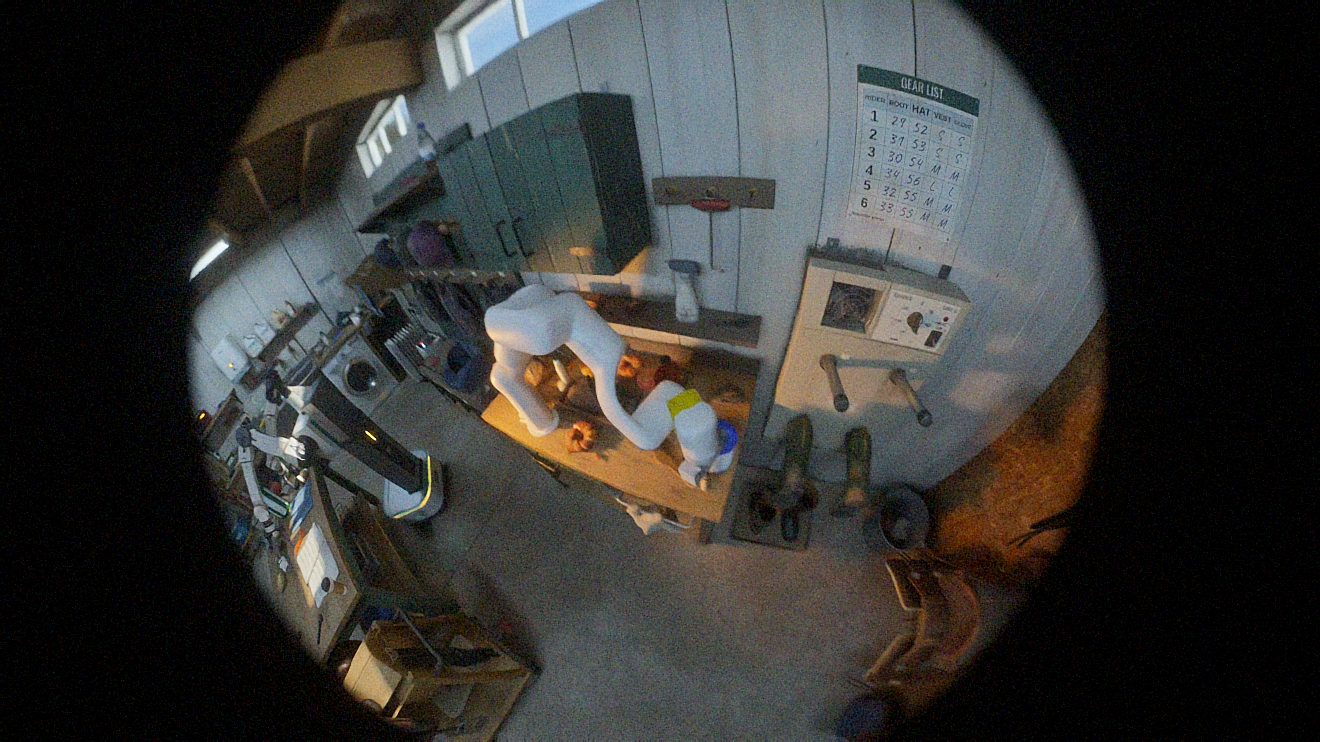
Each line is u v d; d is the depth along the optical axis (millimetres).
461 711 369
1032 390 393
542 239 650
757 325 782
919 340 509
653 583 1097
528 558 1223
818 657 623
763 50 342
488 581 1096
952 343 536
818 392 779
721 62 394
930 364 526
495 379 705
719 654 764
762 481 1431
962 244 382
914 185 377
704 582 1067
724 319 822
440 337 2361
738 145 521
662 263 835
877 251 526
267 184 605
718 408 892
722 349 974
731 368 988
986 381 515
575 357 1140
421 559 1139
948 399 643
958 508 680
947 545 637
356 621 378
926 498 969
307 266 1557
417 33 409
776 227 618
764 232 641
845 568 933
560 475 1463
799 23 267
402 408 2226
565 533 1341
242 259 764
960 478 749
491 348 1824
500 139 481
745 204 593
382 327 2654
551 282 1102
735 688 606
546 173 512
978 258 370
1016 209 236
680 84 461
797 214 571
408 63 465
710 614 933
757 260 701
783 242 635
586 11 362
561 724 478
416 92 618
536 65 499
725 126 499
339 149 1034
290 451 568
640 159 632
